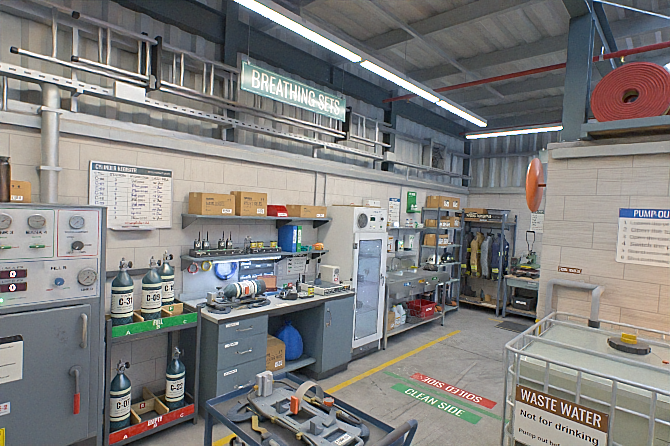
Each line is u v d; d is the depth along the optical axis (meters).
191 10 3.465
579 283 2.821
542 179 3.282
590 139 2.834
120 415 2.691
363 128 5.026
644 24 3.613
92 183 2.879
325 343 3.902
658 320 2.558
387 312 4.882
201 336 3.164
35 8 2.587
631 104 2.642
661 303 2.548
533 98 6.387
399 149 6.265
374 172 5.539
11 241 2.019
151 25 3.278
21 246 2.051
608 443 1.699
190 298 3.513
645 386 1.611
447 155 7.542
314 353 3.955
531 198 3.081
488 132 5.831
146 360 3.276
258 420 1.676
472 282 7.889
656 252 2.565
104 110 3.047
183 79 3.529
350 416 1.749
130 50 3.121
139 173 3.122
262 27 3.887
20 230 2.043
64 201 2.767
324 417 1.657
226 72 3.677
